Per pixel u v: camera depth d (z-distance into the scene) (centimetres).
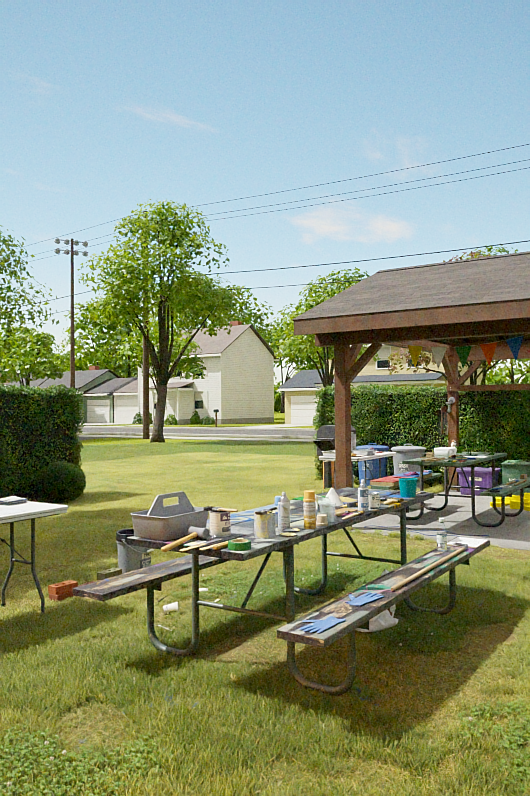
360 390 1255.6
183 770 261.0
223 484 1202.1
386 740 281.3
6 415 995.0
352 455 898.9
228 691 335.3
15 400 1007.7
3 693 331.8
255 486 1181.7
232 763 263.6
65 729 302.3
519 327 676.6
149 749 277.1
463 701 317.0
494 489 765.7
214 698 324.5
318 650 396.8
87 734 297.4
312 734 286.4
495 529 770.6
